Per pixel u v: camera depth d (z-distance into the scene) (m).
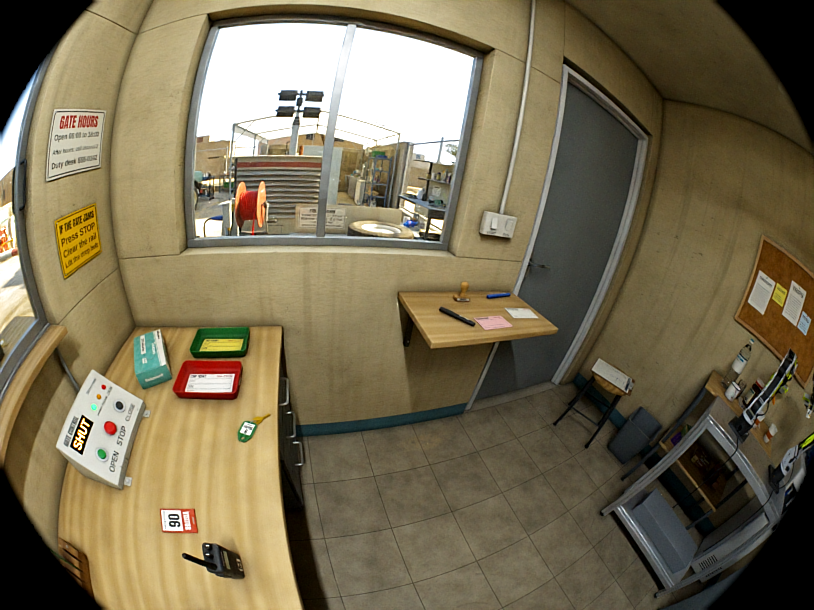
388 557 0.784
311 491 1.023
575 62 0.715
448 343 0.790
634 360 1.483
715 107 0.512
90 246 0.425
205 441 0.470
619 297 1.630
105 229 0.498
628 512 0.780
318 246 0.919
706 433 0.807
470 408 1.685
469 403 1.637
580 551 0.738
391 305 1.062
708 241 0.910
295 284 0.896
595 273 1.537
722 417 0.503
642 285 1.437
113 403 0.375
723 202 0.743
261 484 0.428
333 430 1.343
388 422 1.442
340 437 1.350
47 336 0.233
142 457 0.351
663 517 0.603
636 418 1.355
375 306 1.041
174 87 0.422
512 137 0.854
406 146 6.450
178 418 0.493
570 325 1.714
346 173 11.800
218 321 0.859
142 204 0.564
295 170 2.603
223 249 0.784
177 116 0.482
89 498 0.160
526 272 1.311
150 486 0.303
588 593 0.483
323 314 0.988
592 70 0.746
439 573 0.724
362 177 8.808
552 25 0.598
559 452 1.369
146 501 0.266
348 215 2.576
